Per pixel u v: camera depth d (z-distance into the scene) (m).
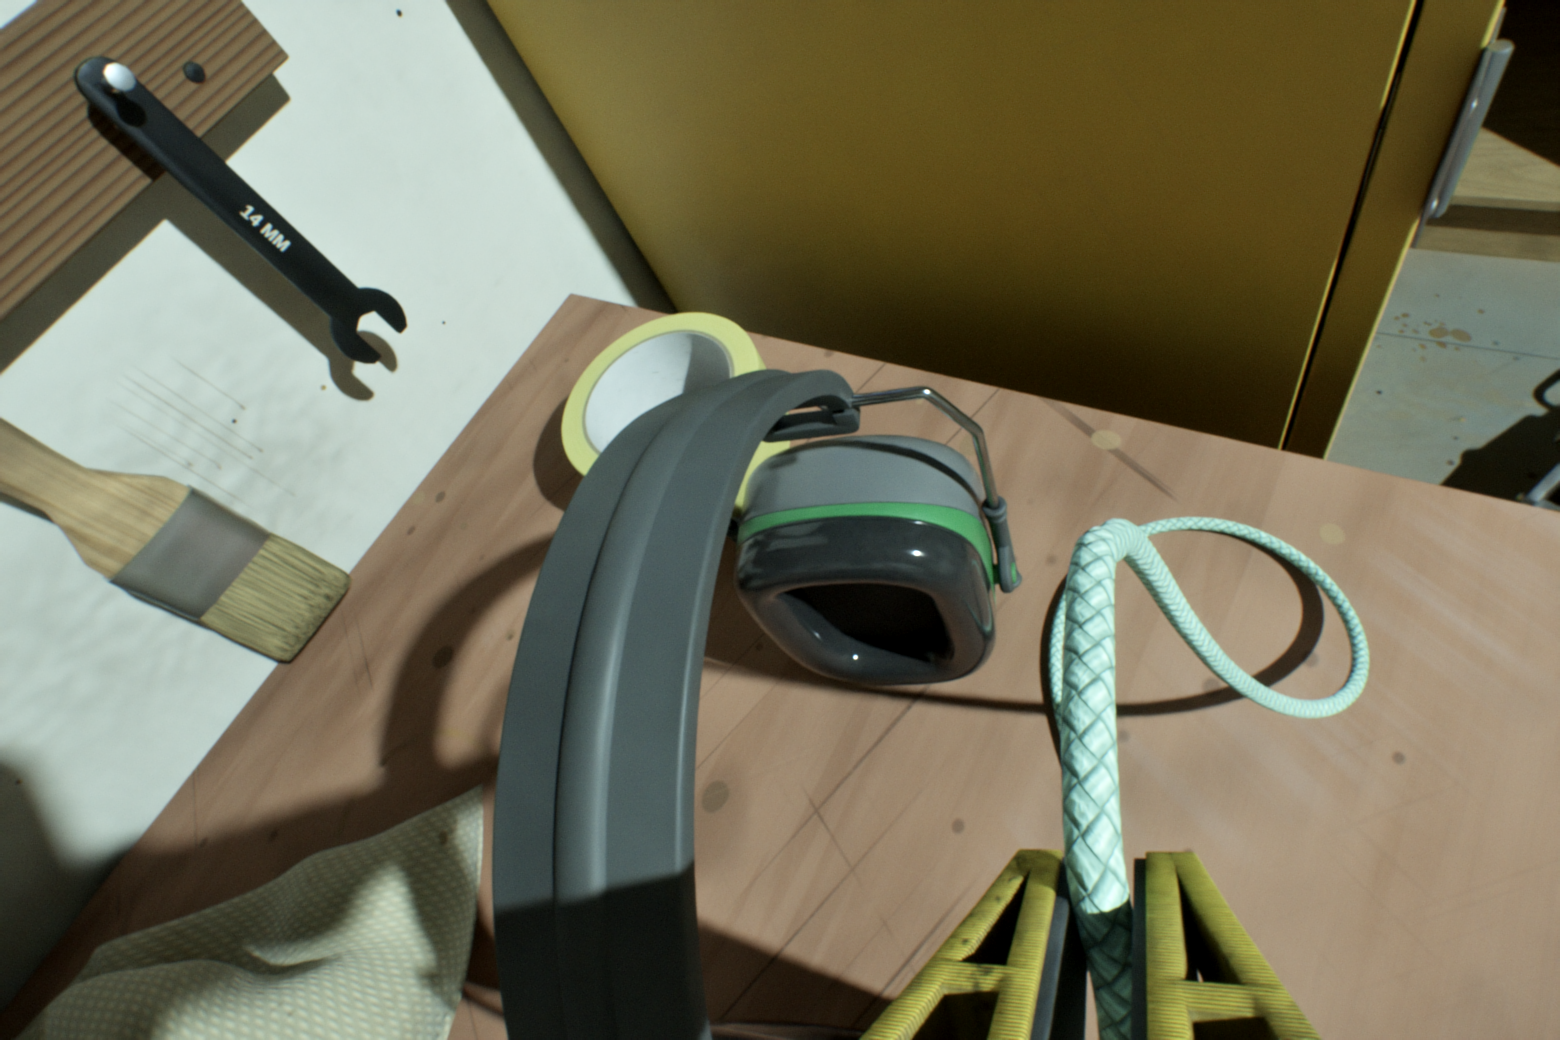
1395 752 0.247
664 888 0.101
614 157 0.492
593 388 0.397
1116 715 0.280
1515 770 0.235
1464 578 0.265
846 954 0.270
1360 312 0.319
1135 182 0.320
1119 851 0.065
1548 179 1.158
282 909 0.345
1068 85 0.300
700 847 0.306
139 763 0.409
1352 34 0.240
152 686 0.403
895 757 0.298
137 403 0.365
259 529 0.374
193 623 0.411
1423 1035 0.212
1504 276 1.249
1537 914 0.217
